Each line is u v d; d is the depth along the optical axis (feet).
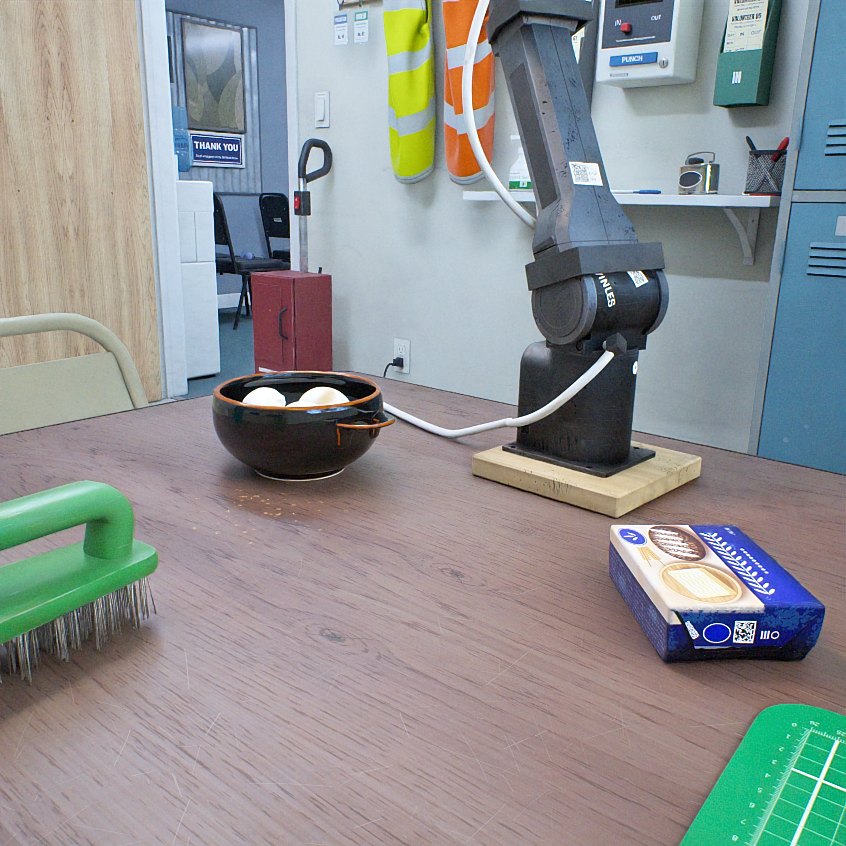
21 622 1.180
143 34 11.487
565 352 2.033
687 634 1.285
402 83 7.895
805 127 5.041
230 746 1.094
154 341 12.327
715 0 6.497
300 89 9.552
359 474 2.147
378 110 8.865
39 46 10.435
